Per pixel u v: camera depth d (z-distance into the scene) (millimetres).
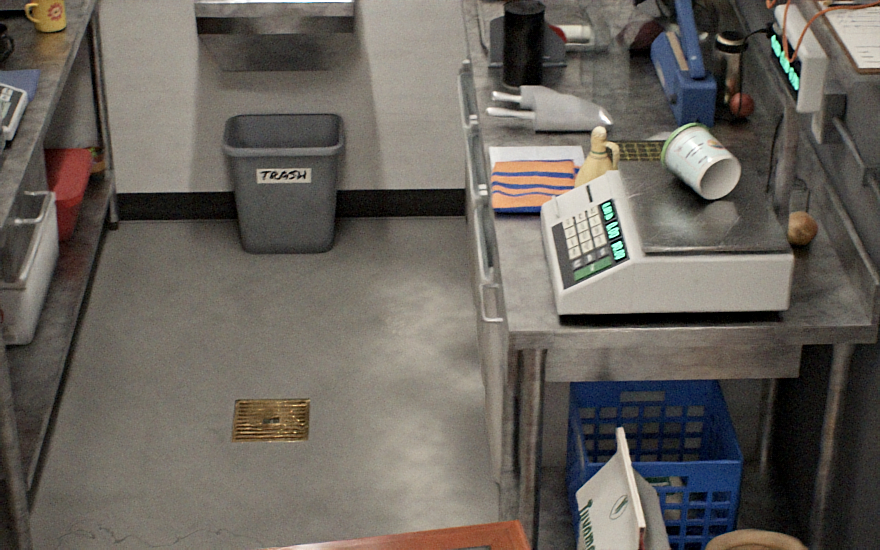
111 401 4665
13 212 3740
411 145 5487
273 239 5351
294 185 5246
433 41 5317
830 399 3418
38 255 4579
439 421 4593
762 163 3918
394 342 4937
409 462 4431
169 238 5469
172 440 4509
